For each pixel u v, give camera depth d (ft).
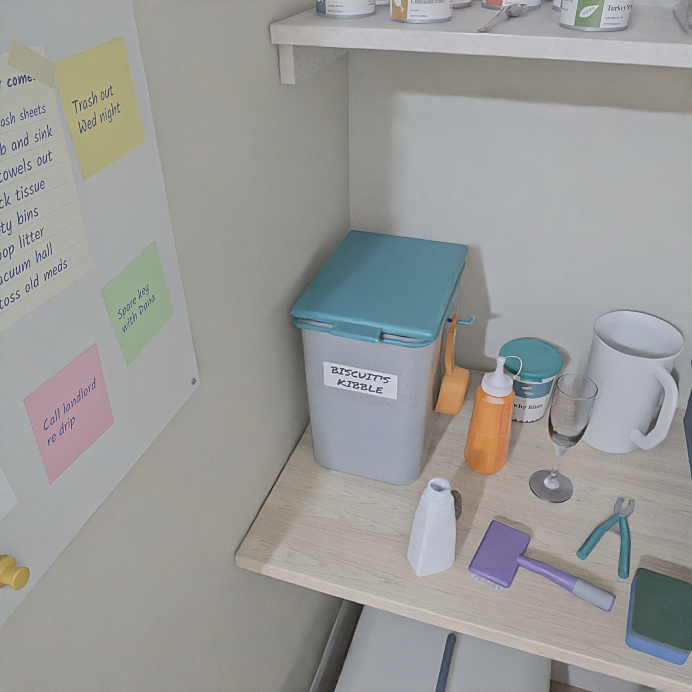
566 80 2.757
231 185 2.127
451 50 2.023
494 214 3.204
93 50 1.355
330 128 2.943
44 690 1.631
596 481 3.035
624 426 3.058
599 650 2.347
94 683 1.853
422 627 4.113
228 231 2.165
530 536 2.778
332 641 4.953
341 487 3.025
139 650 2.079
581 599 2.522
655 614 2.350
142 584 2.024
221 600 2.685
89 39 1.342
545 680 3.946
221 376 2.311
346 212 3.410
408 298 2.640
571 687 5.162
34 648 1.565
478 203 3.199
